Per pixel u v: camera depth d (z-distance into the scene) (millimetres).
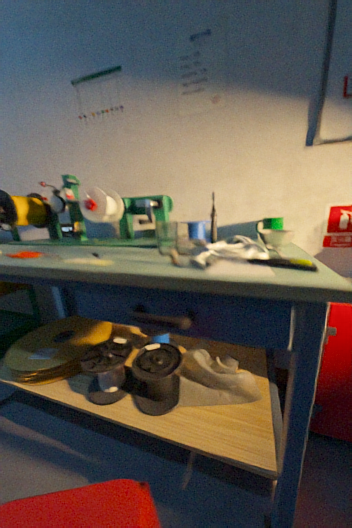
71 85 947
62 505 302
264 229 765
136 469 688
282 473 446
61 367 806
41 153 1106
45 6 887
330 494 611
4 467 707
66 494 314
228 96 762
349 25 608
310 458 701
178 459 712
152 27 780
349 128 671
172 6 742
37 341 952
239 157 805
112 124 934
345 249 775
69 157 1056
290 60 679
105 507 298
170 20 755
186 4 727
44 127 1055
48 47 932
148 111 868
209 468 684
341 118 671
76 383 795
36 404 946
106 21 825
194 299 377
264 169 789
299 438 407
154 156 912
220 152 822
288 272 360
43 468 700
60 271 454
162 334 854
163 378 618
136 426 623
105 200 713
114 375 731
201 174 869
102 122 945
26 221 906
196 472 674
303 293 301
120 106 899
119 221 914
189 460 708
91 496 311
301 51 664
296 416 395
